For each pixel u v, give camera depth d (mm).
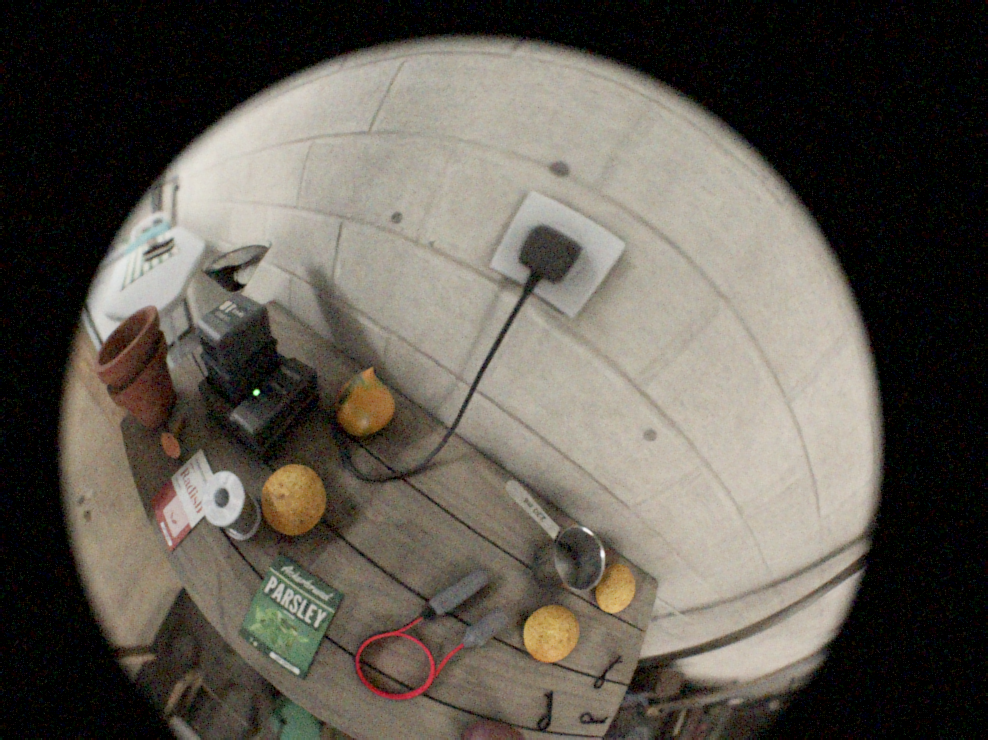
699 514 257
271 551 218
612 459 286
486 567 299
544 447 327
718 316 134
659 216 111
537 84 52
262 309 193
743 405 159
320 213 227
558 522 366
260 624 171
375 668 206
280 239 280
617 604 295
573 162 111
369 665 203
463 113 97
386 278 269
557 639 242
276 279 350
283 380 252
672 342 175
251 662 142
